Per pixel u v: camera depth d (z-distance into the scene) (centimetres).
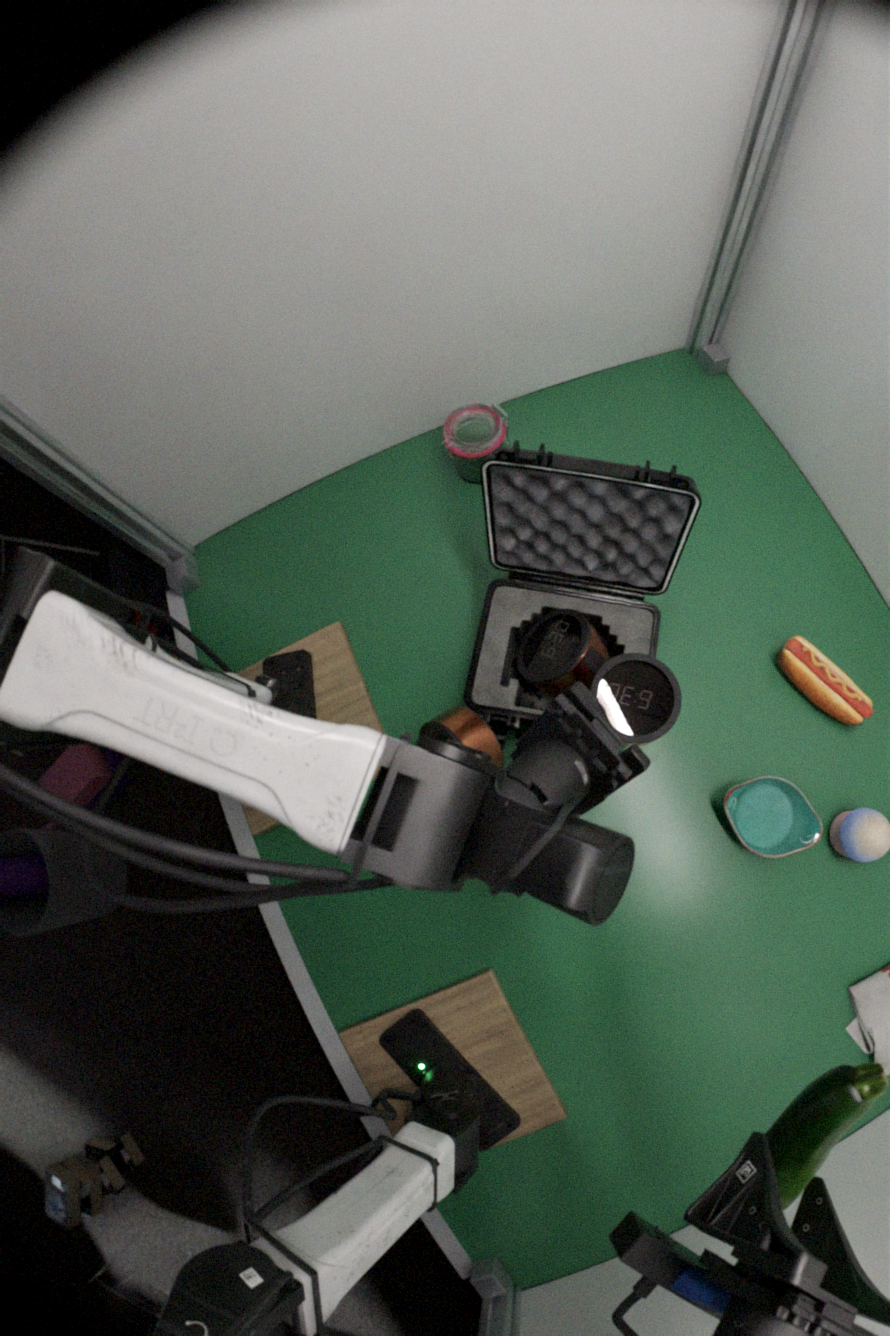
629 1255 23.8
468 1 21.0
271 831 59.4
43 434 37.1
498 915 58.2
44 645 16.5
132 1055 114.8
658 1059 55.2
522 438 69.8
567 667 52.7
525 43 25.6
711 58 29.7
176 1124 111.5
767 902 58.7
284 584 65.3
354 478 68.4
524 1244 50.1
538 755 35.2
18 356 29.7
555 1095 52.9
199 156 24.6
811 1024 55.9
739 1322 17.4
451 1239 50.3
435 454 69.2
